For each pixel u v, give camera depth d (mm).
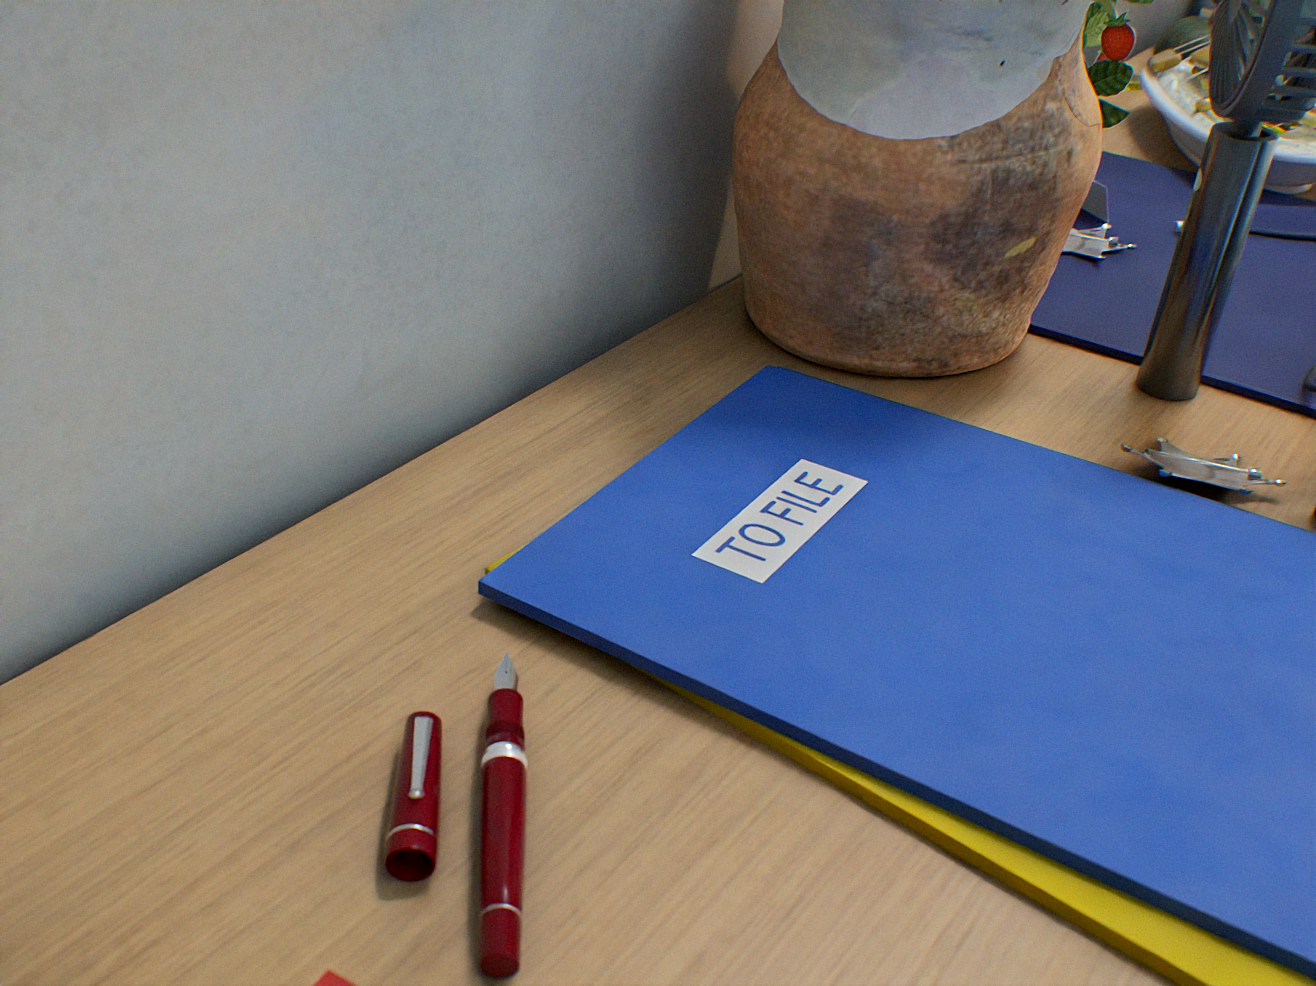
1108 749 419
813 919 376
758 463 558
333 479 567
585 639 465
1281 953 357
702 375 650
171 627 479
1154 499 540
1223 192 579
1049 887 380
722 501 533
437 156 543
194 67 438
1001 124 569
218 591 497
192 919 372
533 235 613
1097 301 717
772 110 610
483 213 579
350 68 490
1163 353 626
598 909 377
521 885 372
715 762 427
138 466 482
